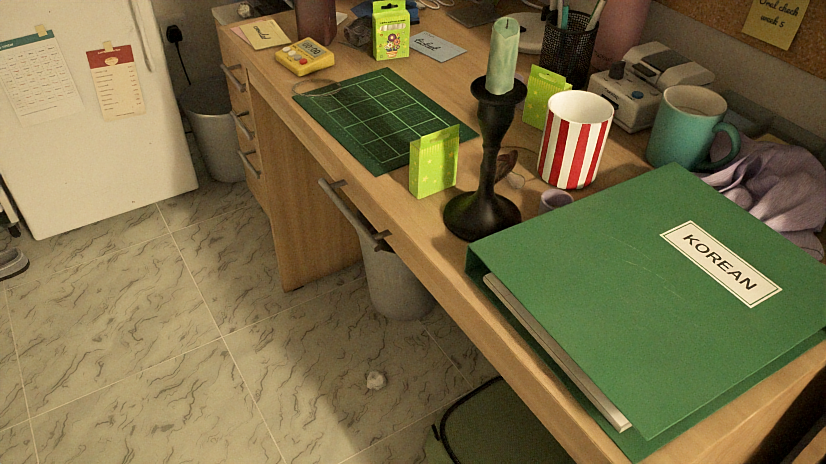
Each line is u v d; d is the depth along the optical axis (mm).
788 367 601
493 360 725
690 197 725
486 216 725
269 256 1743
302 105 933
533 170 829
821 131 873
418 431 1355
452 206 759
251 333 1543
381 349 1515
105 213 1769
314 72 1015
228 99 1997
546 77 866
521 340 620
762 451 830
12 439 1317
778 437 837
